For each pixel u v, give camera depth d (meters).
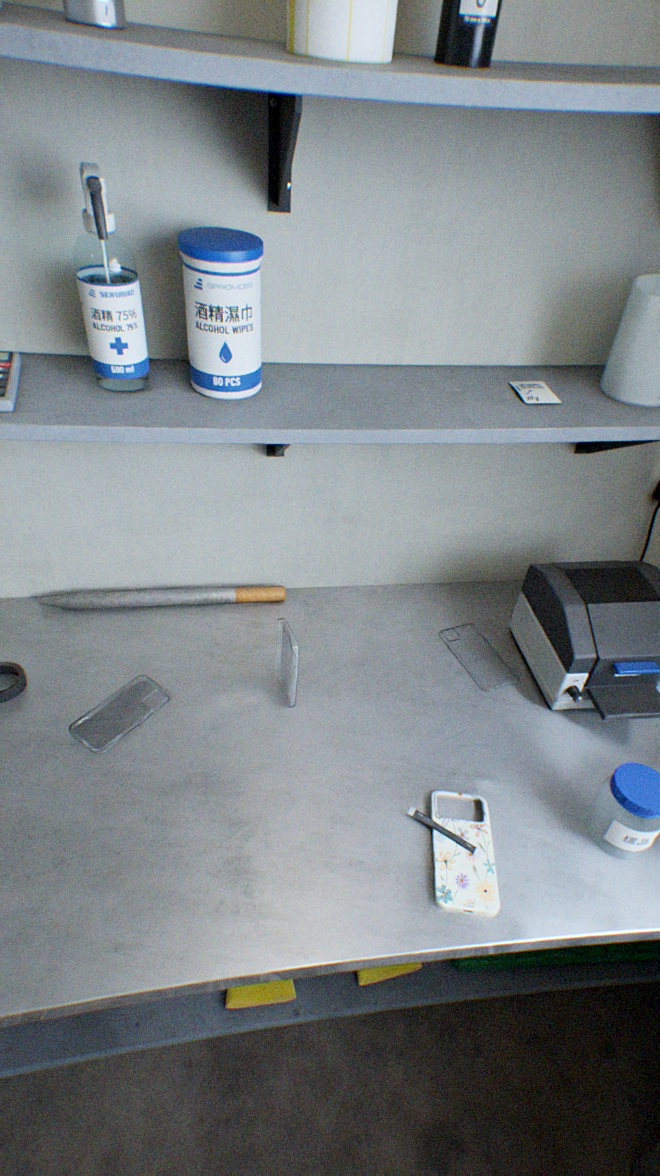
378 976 1.497
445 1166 1.439
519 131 0.917
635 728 1.152
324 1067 1.537
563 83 0.704
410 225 0.965
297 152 0.893
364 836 0.960
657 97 0.726
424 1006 1.639
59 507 1.170
